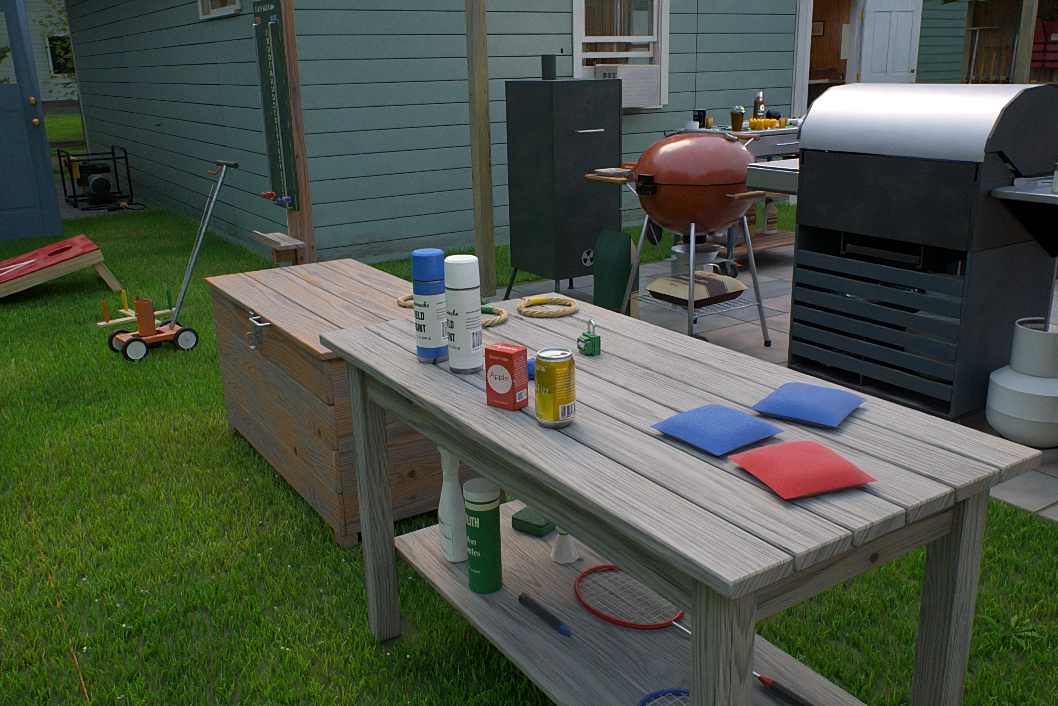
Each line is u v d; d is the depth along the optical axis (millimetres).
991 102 3054
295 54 3914
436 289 1840
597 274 4878
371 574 2226
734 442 1412
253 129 6590
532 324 2160
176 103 8301
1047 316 3461
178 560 2668
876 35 12075
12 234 7820
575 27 7043
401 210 6626
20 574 2620
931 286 3250
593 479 1344
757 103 6293
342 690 2067
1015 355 3160
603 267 4822
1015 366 3164
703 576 1110
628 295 4604
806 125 3594
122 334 4615
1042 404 3066
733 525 1202
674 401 1642
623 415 1583
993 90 3107
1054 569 2496
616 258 4721
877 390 3552
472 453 1704
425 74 6488
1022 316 3365
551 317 2201
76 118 28462
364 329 2136
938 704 1525
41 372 4301
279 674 2139
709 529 1193
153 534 2785
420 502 2820
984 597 2404
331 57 6103
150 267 6559
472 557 2008
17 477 3220
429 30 6430
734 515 1228
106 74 10800
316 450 2741
